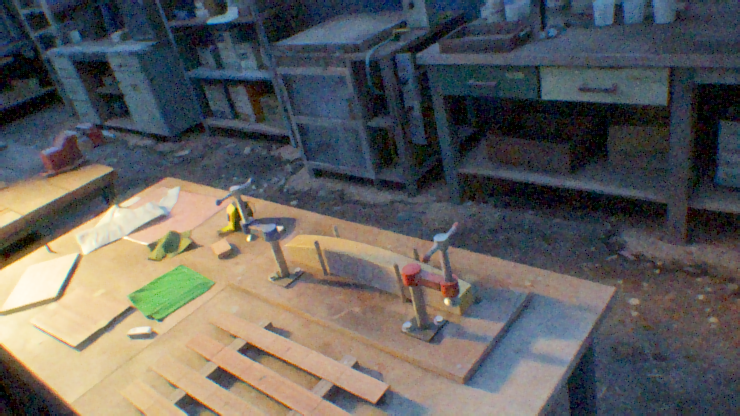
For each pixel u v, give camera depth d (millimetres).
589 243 2637
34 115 7360
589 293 1182
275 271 1473
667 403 1841
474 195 3234
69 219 4187
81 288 1627
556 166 2804
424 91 3353
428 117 3391
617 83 2277
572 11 2876
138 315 1468
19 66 7775
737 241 2405
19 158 2707
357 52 3101
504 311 1164
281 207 1819
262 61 4431
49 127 6656
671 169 2324
